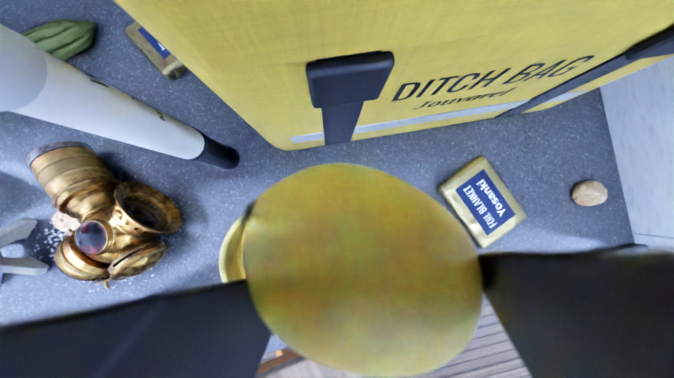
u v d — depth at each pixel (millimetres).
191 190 306
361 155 319
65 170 249
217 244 307
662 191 300
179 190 305
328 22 85
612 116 334
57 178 245
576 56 171
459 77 172
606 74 224
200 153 224
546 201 332
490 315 1269
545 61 171
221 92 146
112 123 134
